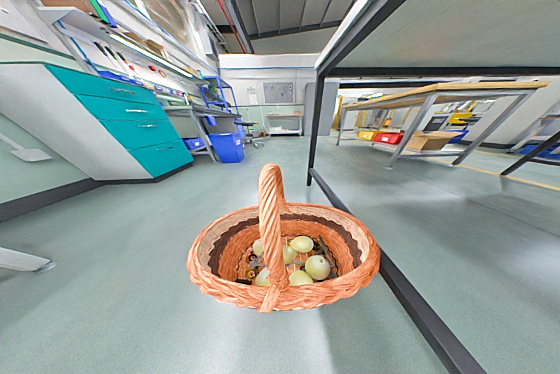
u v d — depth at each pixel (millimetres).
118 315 347
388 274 269
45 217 737
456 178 1080
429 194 863
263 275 360
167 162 1200
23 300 383
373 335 305
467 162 1456
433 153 1233
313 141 761
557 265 437
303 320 330
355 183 1039
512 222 618
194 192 966
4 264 392
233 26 3306
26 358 286
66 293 396
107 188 1063
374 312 341
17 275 449
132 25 1445
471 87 852
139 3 1604
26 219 724
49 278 437
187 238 577
